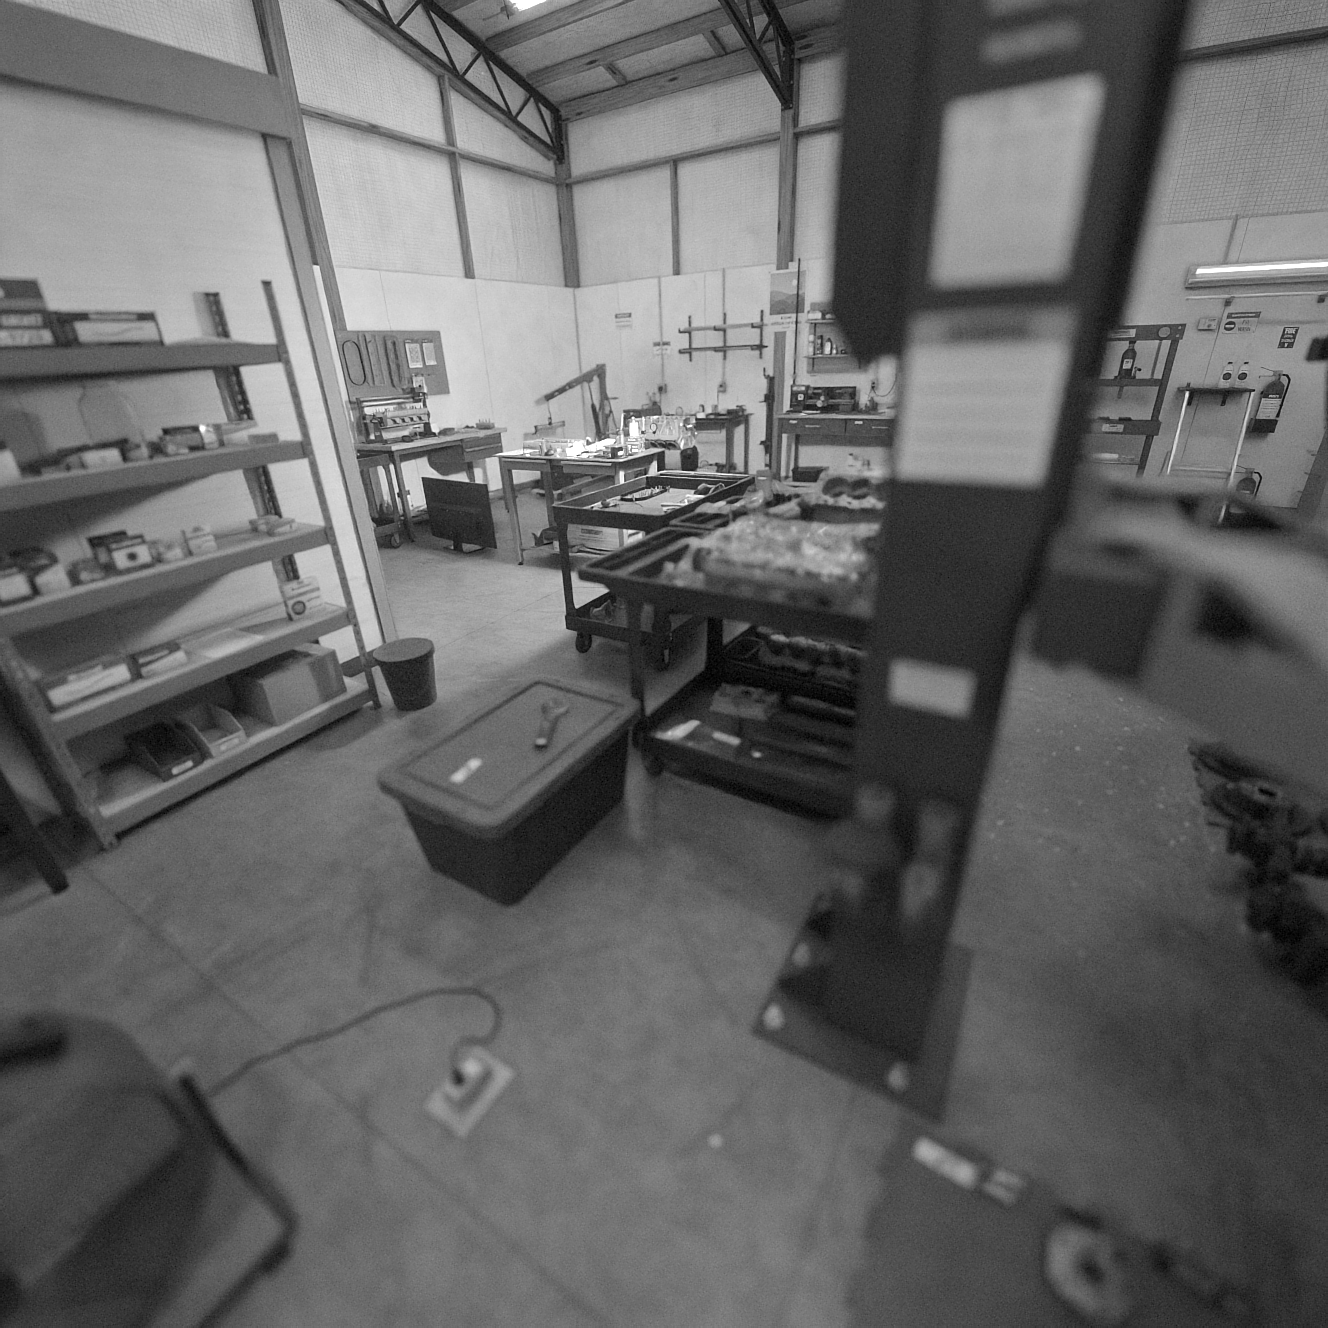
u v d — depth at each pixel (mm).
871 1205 1184
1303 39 4339
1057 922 1767
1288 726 604
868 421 6259
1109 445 5855
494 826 1678
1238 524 1148
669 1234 1167
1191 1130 1271
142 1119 1026
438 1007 1617
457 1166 1284
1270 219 4739
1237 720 650
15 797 1880
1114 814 2160
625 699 2256
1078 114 690
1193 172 4939
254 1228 1193
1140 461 5578
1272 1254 1079
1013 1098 1353
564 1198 1226
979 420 863
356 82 5397
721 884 1961
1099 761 2437
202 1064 1495
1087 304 755
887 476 957
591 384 8503
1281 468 5280
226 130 2426
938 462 911
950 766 1088
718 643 2754
